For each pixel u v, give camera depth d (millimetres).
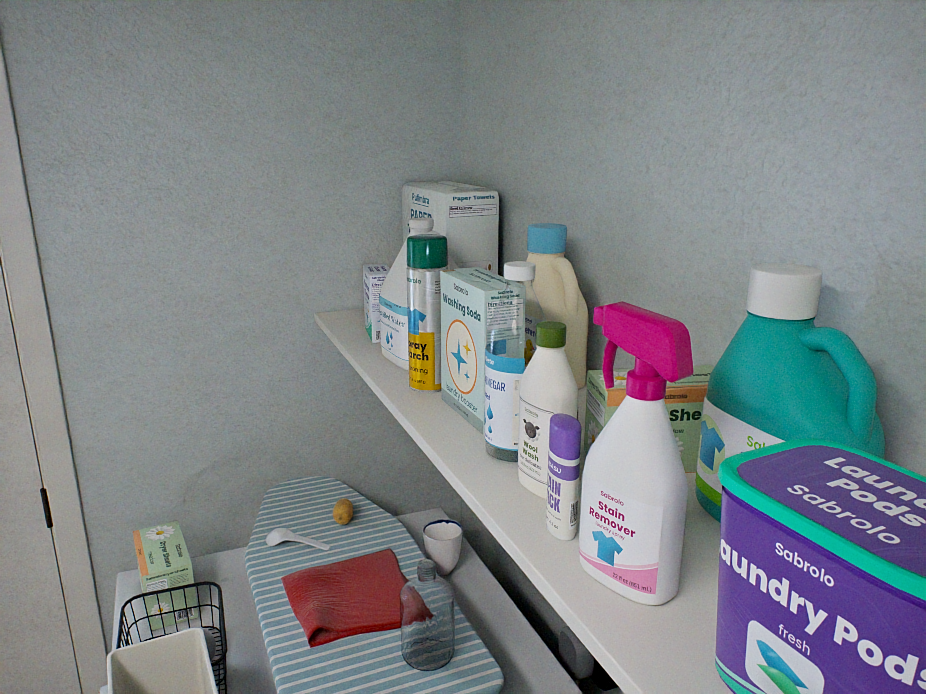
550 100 1293
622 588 670
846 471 532
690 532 780
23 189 1381
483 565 1482
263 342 1645
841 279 777
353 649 1115
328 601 1212
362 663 1086
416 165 1665
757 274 728
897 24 688
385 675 1063
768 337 725
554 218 1327
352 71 1557
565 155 1267
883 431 692
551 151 1309
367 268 1462
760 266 746
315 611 1165
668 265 1041
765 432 714
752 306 739
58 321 1478
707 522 799
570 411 814
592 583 695
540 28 1297
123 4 1371
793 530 476
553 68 1271
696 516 811
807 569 471
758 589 514
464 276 1057
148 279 1519
